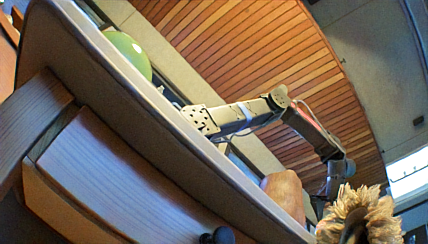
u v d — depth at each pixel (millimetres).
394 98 1442
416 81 1283
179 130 214
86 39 170
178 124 224
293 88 1381
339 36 1317
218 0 1148
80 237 298
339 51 1382
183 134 215
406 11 1008
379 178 1660
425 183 1924
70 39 170
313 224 2116
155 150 234
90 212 175
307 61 1245
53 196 180
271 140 1691
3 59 373
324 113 1430
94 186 188
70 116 212
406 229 2536
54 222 322
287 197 460
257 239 318
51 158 164
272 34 1202
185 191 271
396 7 1033
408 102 1413
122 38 245
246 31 1229
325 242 335
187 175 248
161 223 224
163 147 227
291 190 479
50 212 261
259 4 1110
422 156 1720
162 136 217
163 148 228
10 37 389
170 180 259
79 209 182
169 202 244
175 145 222
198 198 275
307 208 2054
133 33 1314
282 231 289
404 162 1840
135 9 1278
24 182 211
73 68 190
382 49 1257
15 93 157
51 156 165
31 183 192
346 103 1337
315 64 1242
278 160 1806
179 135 213
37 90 178
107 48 192
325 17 1268
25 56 197
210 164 228
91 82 196
